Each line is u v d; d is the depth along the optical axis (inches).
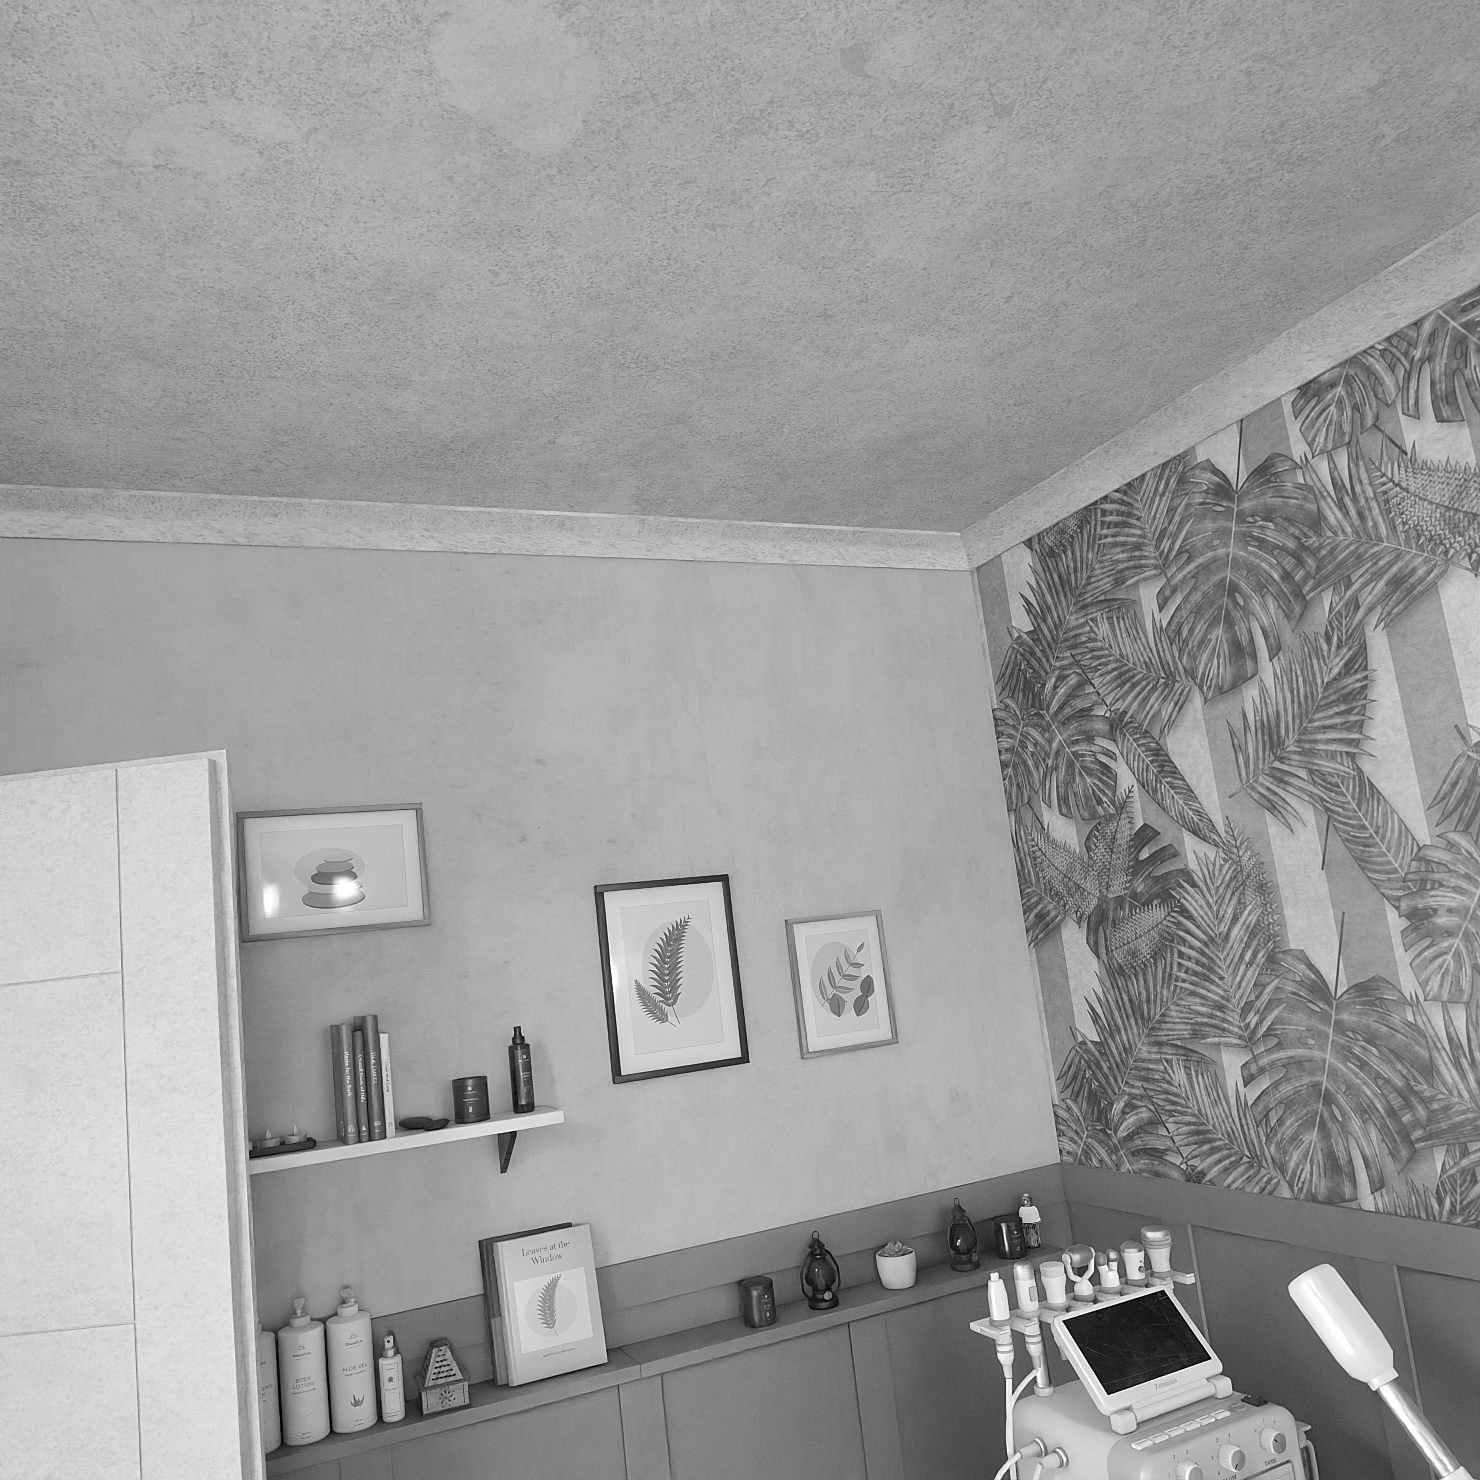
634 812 100.68
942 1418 96.28
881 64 52.91
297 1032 86.49
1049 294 74.38
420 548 97.26
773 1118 100.27
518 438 85.86
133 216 57.04
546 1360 85.90
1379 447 79.65
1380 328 78.75
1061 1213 110.01
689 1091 97.74
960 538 118.05
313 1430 78.25
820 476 99.43
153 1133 63.56
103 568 87.36
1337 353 81.75
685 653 105.67
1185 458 94.92
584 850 98.20
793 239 65.47
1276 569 87.47
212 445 81.31
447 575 98.11
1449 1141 76.65
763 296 70.89
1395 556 78.88
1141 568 99.62
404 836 92.03
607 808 99.76
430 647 96.31
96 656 85.98
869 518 110.77
